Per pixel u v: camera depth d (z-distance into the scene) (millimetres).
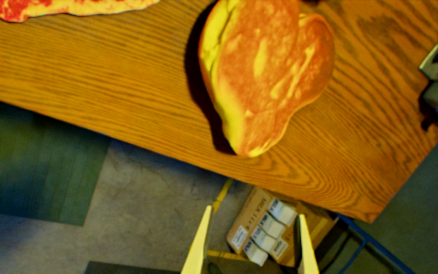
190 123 386
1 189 1239
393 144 534
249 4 279
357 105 458
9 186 1242
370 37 401
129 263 1700
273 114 365
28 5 264
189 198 1585
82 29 293
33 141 1177
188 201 1594
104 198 1422
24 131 1146
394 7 390
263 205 1619
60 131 1190
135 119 360
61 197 1345
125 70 327
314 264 165
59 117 332
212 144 414
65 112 331
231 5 282
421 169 1751
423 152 574
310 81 362
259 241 1705
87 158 1286
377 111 478
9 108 1086
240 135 359
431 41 438
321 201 555
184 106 371
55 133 1189
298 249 174
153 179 1451
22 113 1109
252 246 1730
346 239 2047
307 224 1723
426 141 559
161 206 1554
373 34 400
